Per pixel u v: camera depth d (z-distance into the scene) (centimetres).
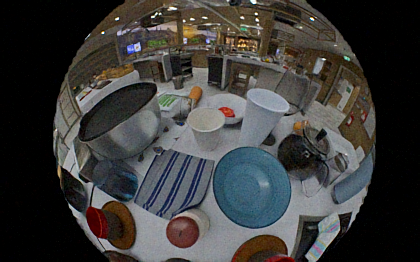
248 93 18.9
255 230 15.4
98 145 12.8
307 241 10.7
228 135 32.2
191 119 24.2
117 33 173.3
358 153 19.6
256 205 17.9
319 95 299.8
